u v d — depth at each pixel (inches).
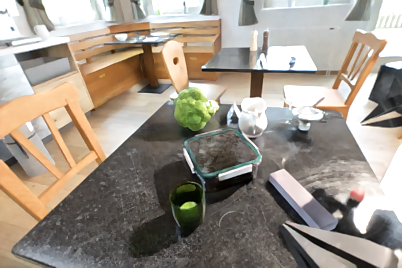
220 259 13.54
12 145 59.80
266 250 13.82
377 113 15.97
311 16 117.56
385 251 5.94
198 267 13.21
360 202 16.47
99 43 126.64
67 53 86.94
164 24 141.46
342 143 23.05
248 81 129.79
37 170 65.73
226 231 15.15
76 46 112.16
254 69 49.68
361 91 105.71
